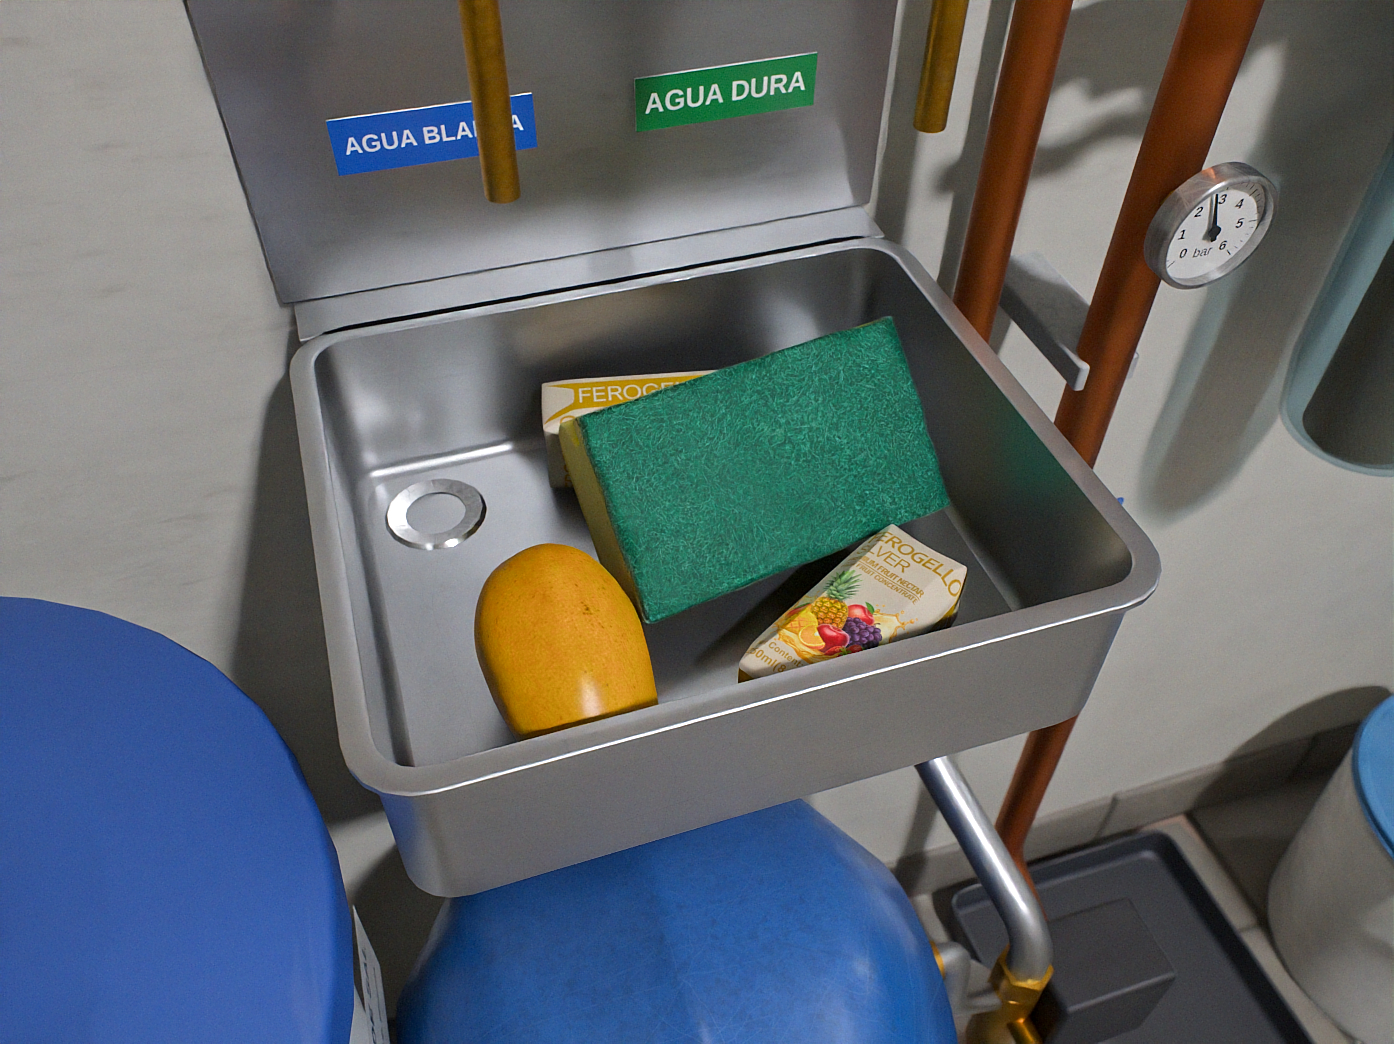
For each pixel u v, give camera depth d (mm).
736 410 477
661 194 540
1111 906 787
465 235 523
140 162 464
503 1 458
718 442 474
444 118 481
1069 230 645
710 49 499
